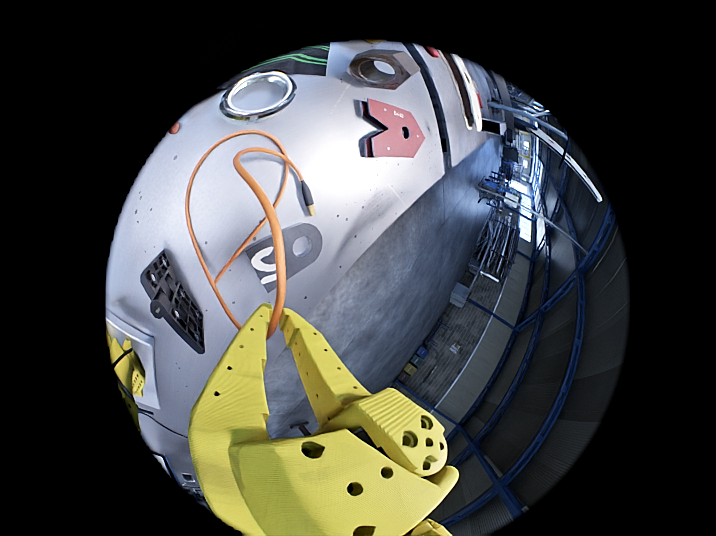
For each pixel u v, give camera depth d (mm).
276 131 78
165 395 67
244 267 141
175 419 75
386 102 110
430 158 255
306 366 60
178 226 61
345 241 233
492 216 8917
